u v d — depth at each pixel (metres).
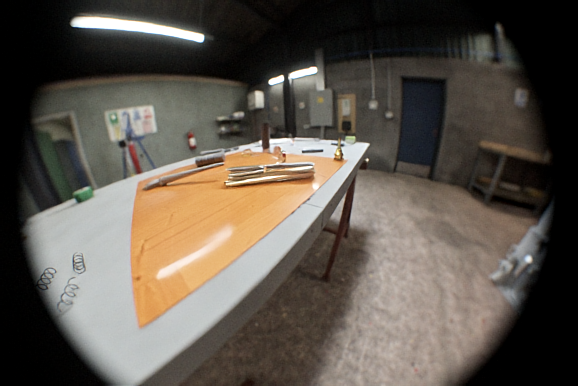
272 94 3.575
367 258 0.858
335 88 2.587
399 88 1.841
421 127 1.945
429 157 2.019
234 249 0.120
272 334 0.471
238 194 0.234
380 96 2.125
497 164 1.023
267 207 0.191
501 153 0.757
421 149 2.083
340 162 0.401
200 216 0.172
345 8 1.696
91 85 0.931
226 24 2.134
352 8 1.621
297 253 0.140
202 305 0.068
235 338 0.439
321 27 2.213
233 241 0.130
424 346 0.256
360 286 0.670
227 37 2.550
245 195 0.229
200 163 0.457
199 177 0.346
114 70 1.662
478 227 0.745
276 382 0.265
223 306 0.070
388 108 2.126
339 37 2.140
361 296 0.609
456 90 1.191
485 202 1.027
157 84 1.958
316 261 0.906
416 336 0.313
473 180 1.384
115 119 1.494
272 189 0.246
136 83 1.603
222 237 0.135
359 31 1.865
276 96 3.529
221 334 0.064
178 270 0.091
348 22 1.845
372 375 0.235
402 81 1.800
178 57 2.508
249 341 0.432
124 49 1.365
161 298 0.064
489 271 0.369
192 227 0.149
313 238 0.174
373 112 2.338
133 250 0.101
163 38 1.729
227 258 0.110
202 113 3.066
